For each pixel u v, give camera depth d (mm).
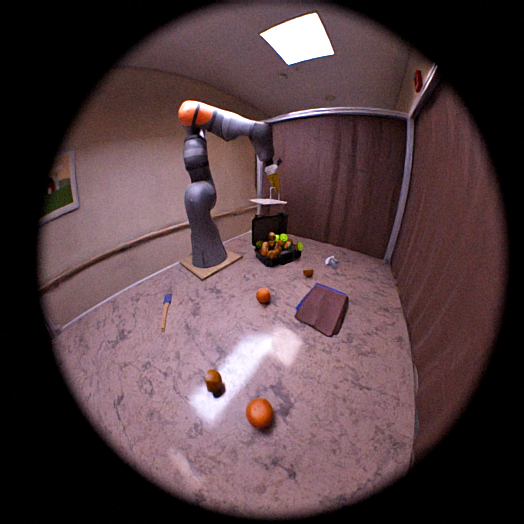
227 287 655
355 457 135
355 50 565
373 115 623
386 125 615
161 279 672
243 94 1592
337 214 1053
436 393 139
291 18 364
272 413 225
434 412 114
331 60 800
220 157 1843
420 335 325
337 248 1103
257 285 677
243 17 346
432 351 231
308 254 990
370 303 559
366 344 391
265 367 350
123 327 372
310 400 270
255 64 972
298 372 337
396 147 635
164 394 239
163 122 1030
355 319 490
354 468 114
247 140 2154
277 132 1062
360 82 1012
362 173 840
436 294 294
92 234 753
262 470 136
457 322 172
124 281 1131
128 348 311
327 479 108
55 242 391
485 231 111
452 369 127
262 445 183
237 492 88
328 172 971
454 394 89
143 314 452
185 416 209
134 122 773
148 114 853
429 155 373
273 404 265
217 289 638
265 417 210
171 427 176
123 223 1028
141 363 288
